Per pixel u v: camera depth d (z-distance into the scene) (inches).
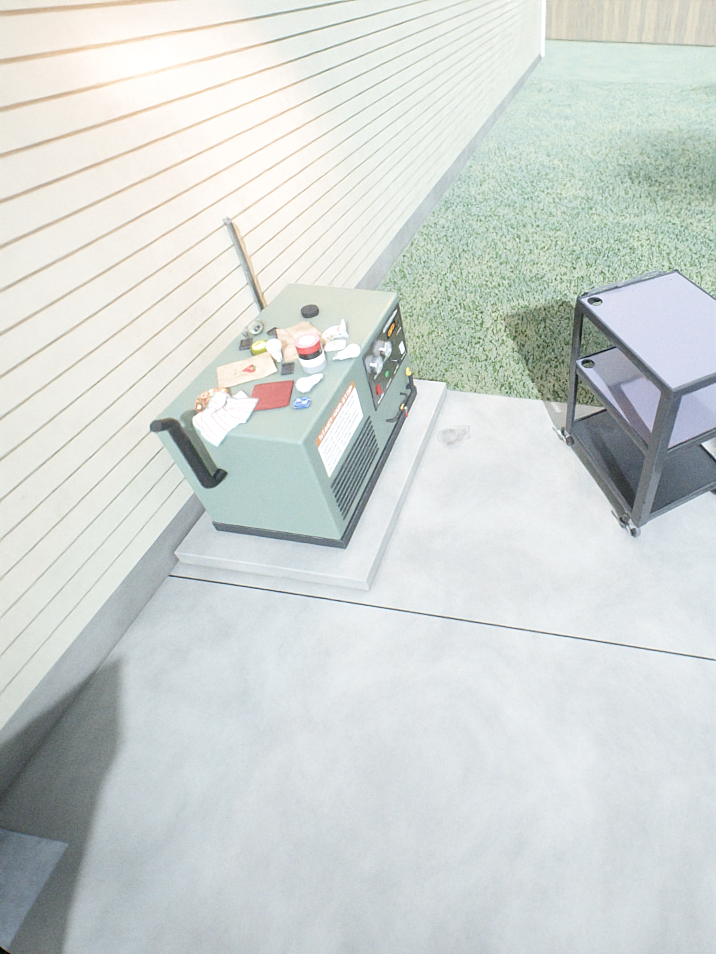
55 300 66.70
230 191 95.34
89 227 69.85
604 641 82.23
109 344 74.55
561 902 60.35
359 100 141.91
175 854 63.29
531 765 69.69
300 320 95.81
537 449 113.36
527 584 89.21
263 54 101.03
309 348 81.29
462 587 88.62
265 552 89.23
